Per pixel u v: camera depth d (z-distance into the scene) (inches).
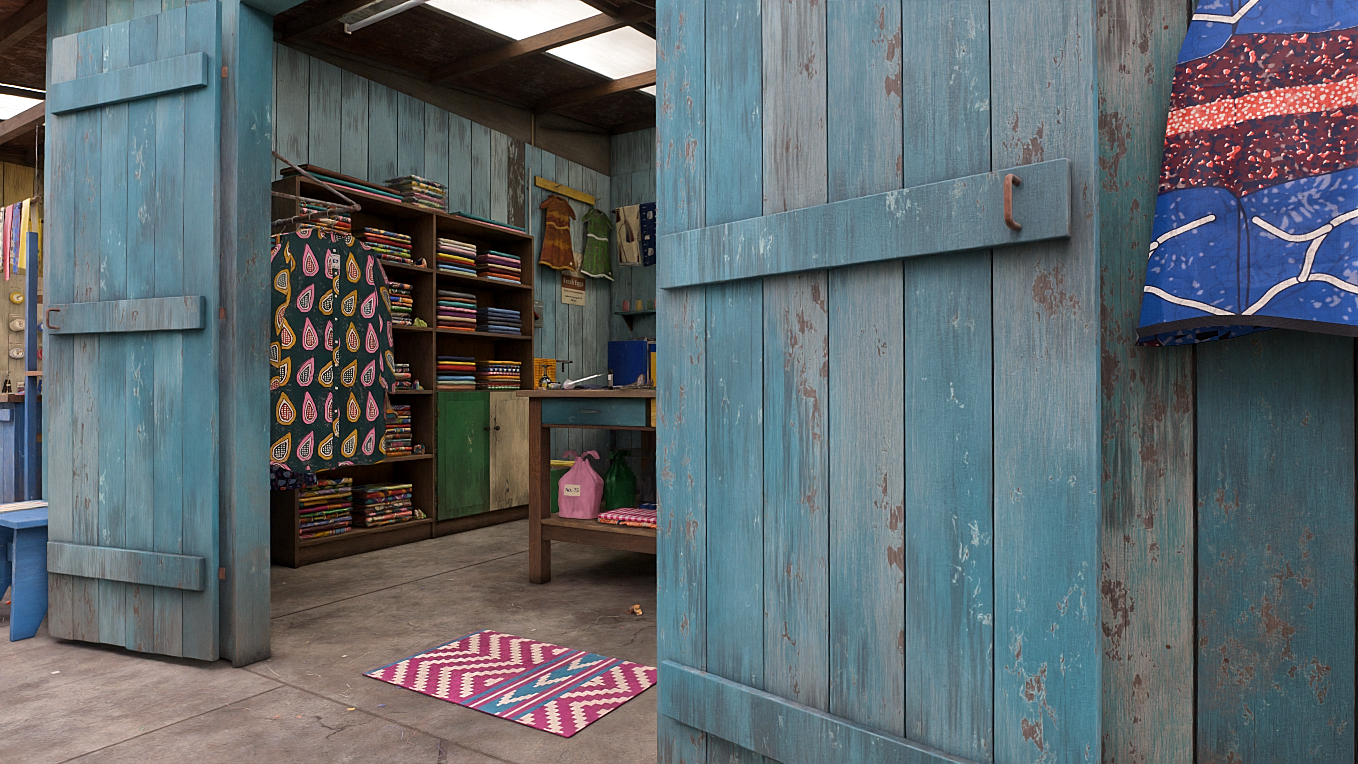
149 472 92.89
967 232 39.91
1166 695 42.26
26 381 135.03
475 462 179.76
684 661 54.75
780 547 49.01
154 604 92.47
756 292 50.46
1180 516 42.00
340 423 115.86
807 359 47.67
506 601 119.96
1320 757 38.70
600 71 199.78
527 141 219.15
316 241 112.92
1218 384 41.15
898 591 43.34
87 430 96.70
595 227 240.88
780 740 47.97
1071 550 37.05
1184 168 39.89
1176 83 40.47
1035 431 38.25
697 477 53.98
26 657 93.73
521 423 193.51
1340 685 38.32
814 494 47.26
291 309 109.28
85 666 90.85
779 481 49.10
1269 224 37.48
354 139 168.57
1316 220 36.90
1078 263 36.91
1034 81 38.34
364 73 172.05
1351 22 36.16
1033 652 38.24
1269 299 37.50
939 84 41.80
